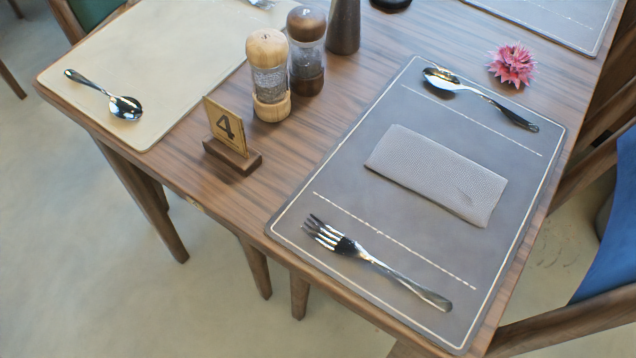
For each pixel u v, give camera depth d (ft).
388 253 1.712
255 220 1.802
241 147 1.839
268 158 1.969
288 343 3.894
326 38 2.322
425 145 1.973
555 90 2.237
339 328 3.975
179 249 4.088
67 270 4.211
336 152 1.971
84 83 2.148
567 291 4.165
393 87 2.193
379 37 2.426
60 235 4.419
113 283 4.156
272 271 4.266
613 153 2.345
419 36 2.439
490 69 2.248
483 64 2.328
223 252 4.364
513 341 2.062
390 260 1.697
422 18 2.530
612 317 1.490
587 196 4.769
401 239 1.745
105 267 4.243
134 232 4.461
